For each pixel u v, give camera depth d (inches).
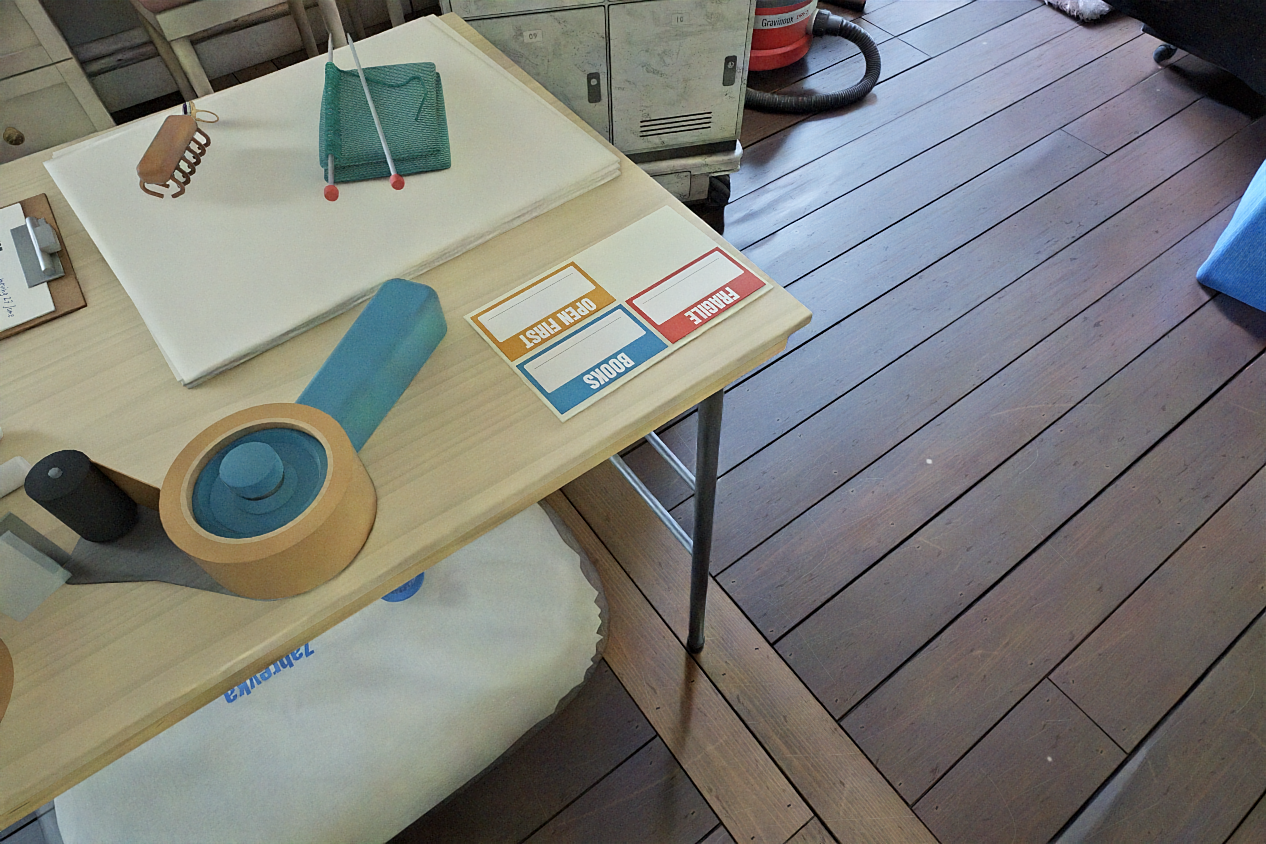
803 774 42.13
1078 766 42.34
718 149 63.82
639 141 61.18
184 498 16.44
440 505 18.75
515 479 19.17
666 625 47.36
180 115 25.30
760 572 49.08
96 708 15.97
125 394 20.76
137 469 19.37
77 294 22.80
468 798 41.49
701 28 54.77
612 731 43.47
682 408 22.30
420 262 23.16
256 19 80.88
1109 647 46.21
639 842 40.23
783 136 76.17
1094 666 45.55
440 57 29.69
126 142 26.56
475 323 22.13
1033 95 80.20
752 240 67.30
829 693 44.67
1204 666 45.51
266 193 24.93
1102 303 62.80
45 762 15.36
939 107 78.98
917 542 50.30
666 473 53.42
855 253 66.34
